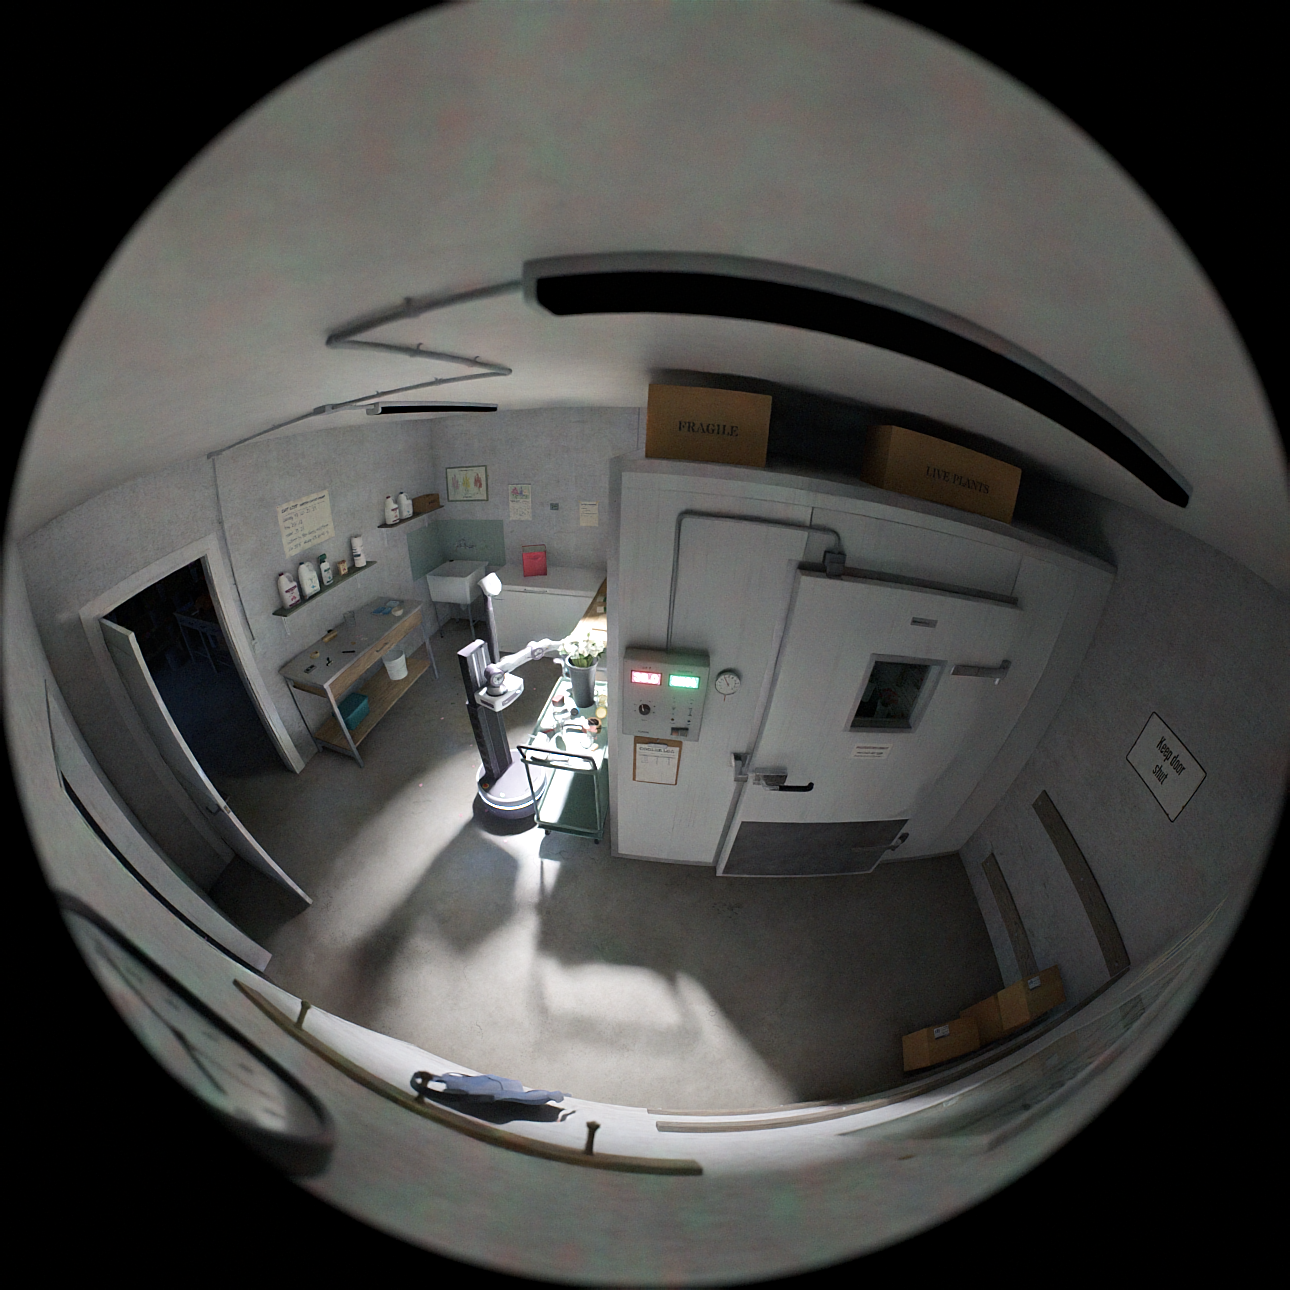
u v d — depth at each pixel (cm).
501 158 14.6
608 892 214.9
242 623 193.0
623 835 226.5
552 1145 25.1
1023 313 23.1
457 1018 126.9
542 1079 105.8
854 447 371.8
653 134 13.4
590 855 238.5
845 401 147.7
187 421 52.5
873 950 169.5
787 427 373.1
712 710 174.3
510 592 412.1
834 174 14.9
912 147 8.4
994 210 10.4
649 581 149.6
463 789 274.5
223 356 30.5
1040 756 165.3
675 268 36.3
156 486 98.1
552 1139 31.3
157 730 93.6
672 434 136.9
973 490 125.4
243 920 120.0
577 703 254.6
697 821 212.8
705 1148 34.2
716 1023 141.0
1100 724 120.2
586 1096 100.3
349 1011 106.7
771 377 124.4
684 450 139.6
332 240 18.0
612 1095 102.2
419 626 447.1
